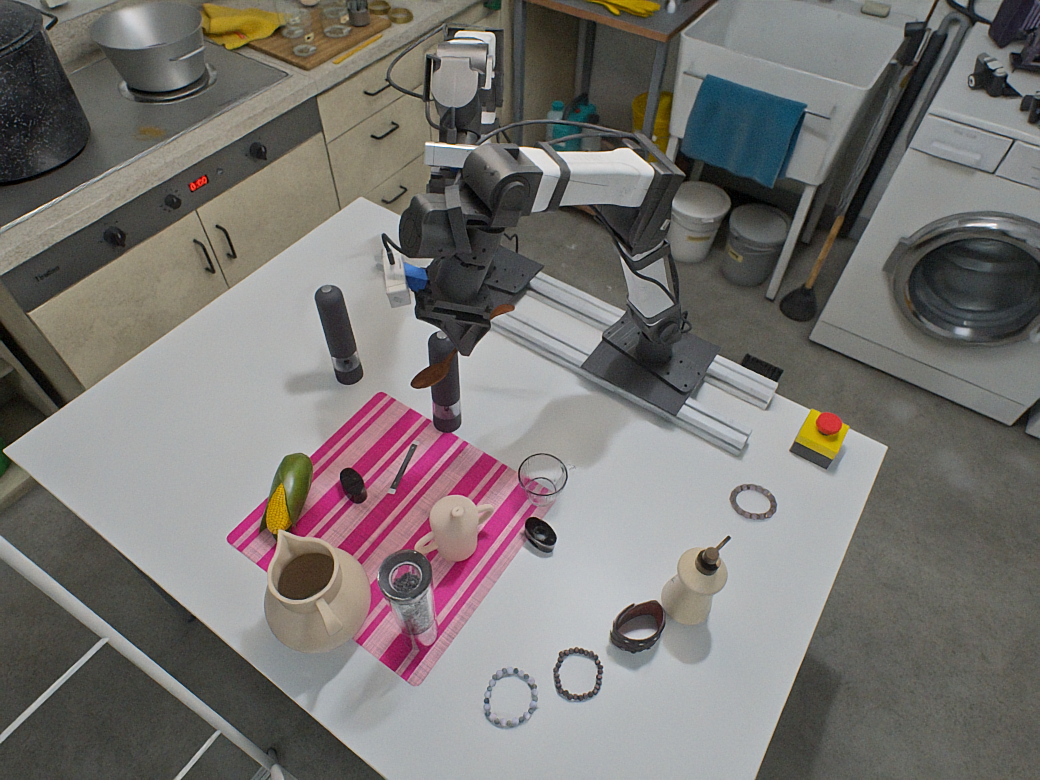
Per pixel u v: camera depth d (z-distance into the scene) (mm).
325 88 1852
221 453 1168
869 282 2180
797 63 2409
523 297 1428
